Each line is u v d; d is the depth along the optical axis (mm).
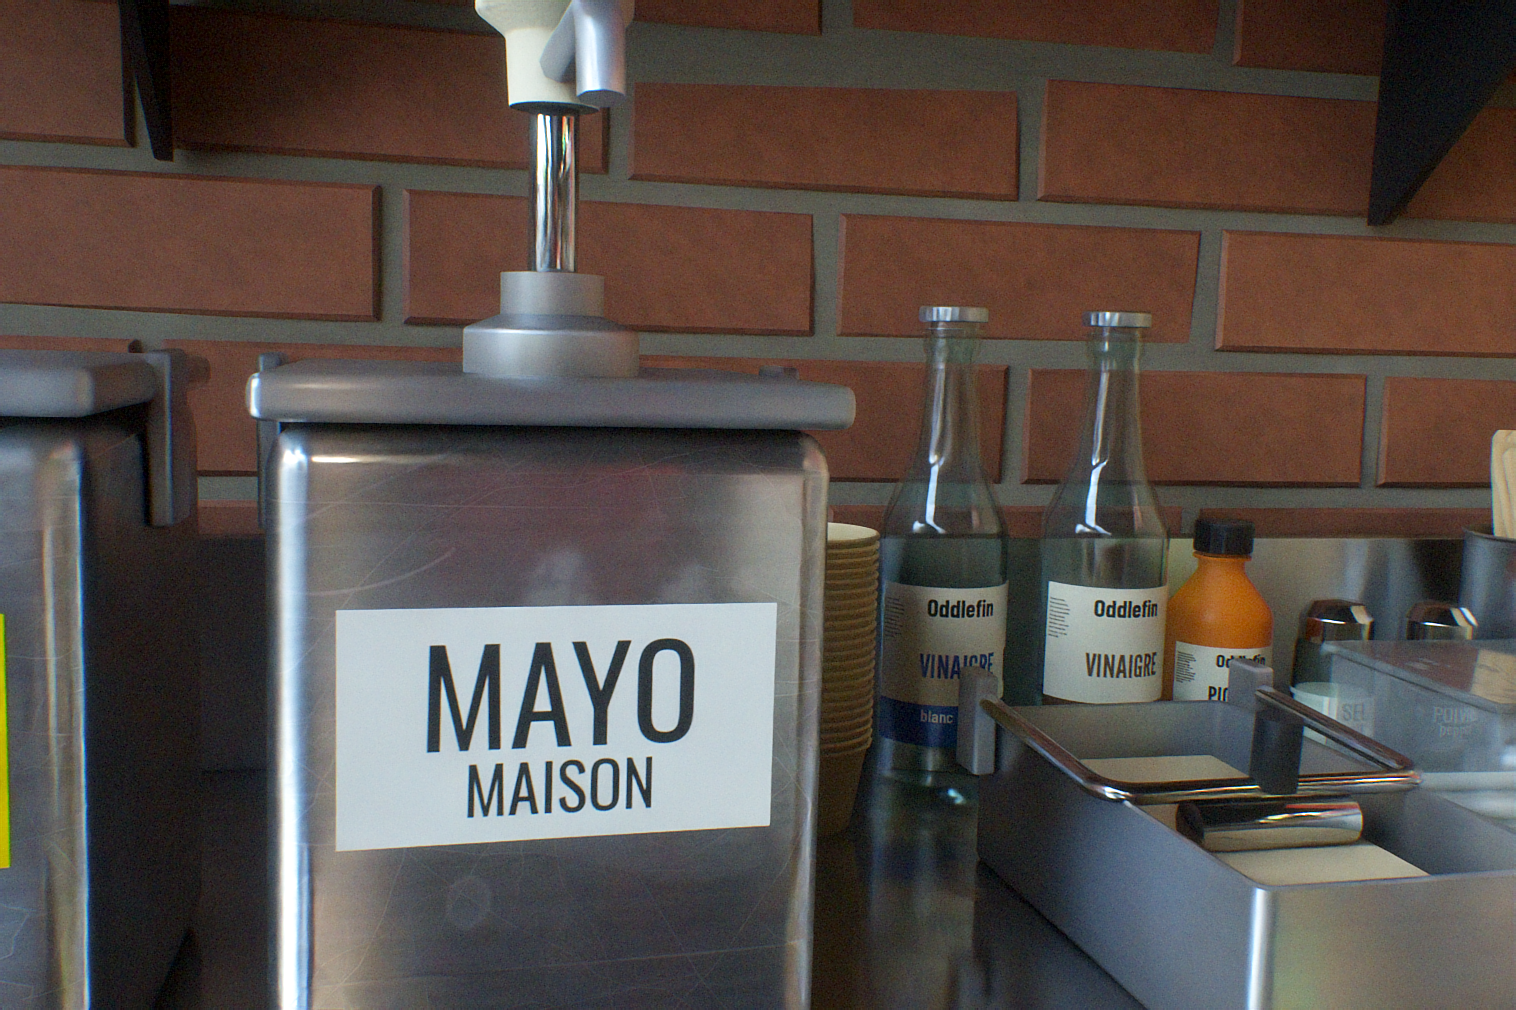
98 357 401
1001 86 726
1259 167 760
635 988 368
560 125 372
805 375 718
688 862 368
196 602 472
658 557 356
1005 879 547
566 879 360
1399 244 784
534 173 375
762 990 377
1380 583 781
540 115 372
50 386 318
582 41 285
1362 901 395
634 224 692
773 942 376
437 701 346
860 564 582
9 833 330
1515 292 803
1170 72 745
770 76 700
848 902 524
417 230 670
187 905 462
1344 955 396
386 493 338
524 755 353
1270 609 768
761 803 370
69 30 627
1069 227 741
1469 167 788
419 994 355
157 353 388
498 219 678
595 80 283
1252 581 764
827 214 714
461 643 346
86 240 640
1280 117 760
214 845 564
